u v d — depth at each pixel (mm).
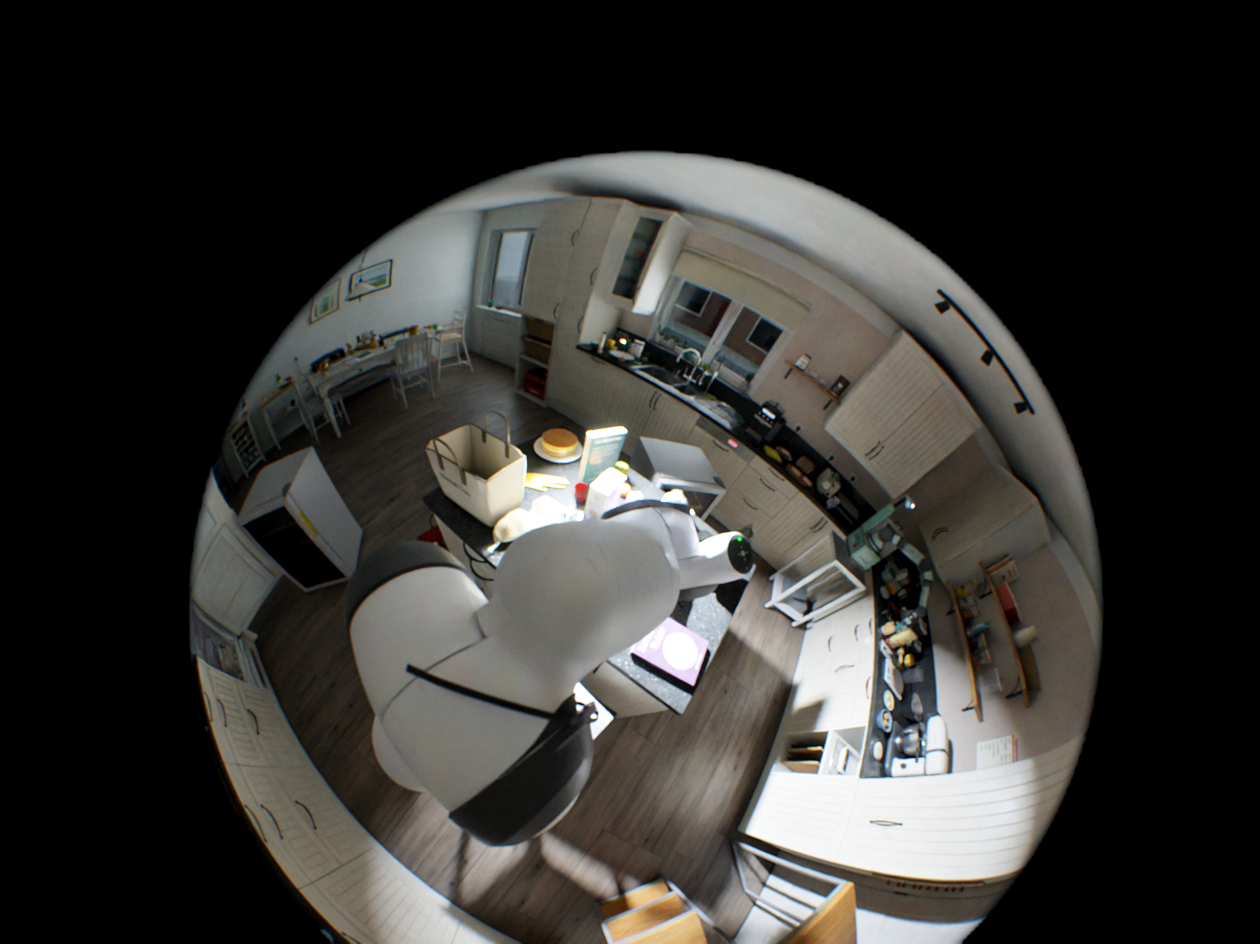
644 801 1471
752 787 1725
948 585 1412
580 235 1017
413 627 114
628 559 160
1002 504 944
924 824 581
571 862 1177
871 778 1021
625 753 1566
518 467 773
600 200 671
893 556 2120
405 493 1699
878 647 1475
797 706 1900
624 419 2398
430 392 2268
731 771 1731
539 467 1083
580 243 1089
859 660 1593
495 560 846
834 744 1404
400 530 1580
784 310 1343
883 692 1316
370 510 1526
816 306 1189
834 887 990
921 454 1342
